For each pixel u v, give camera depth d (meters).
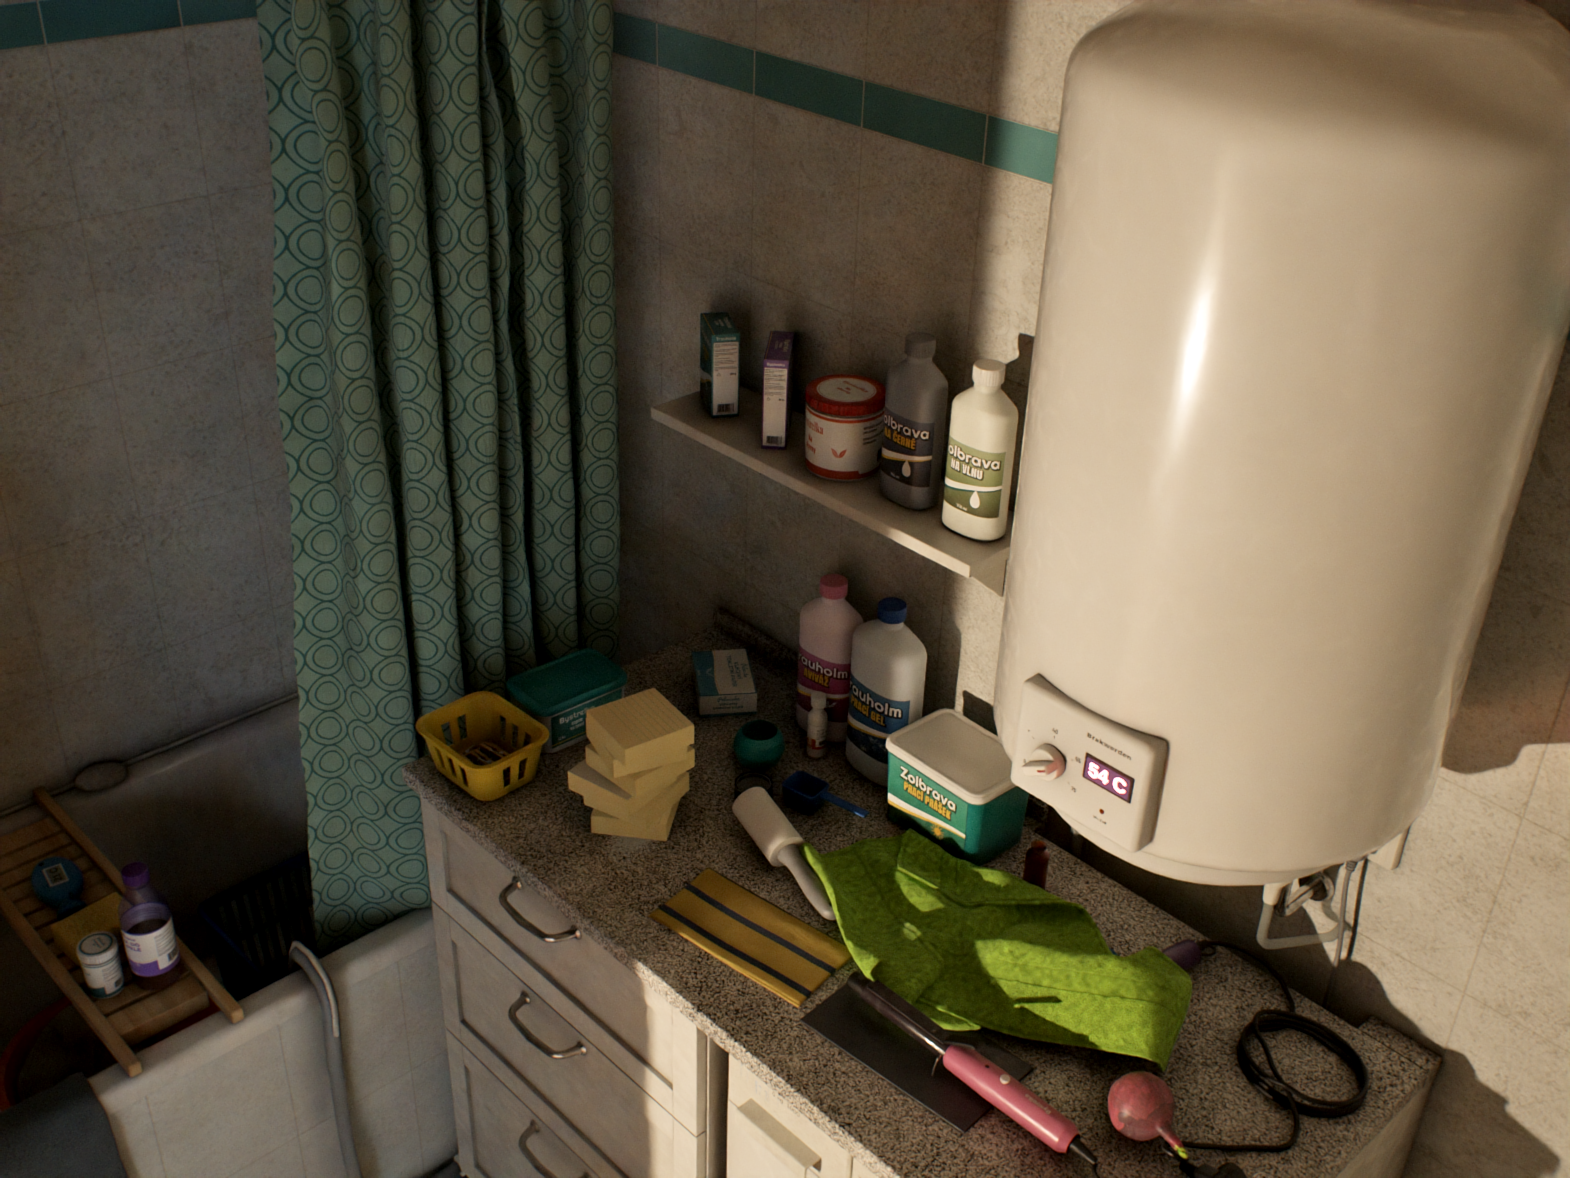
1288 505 1.299
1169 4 1.286
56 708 2.716
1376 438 1.265
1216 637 1.375
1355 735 1.419
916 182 2.028
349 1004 2.482
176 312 2.585
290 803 3.047
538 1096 2.384
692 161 2.321
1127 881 2.179
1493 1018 1.829
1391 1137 1.889
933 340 1.998
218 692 2.925
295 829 3.073
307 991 2.402
